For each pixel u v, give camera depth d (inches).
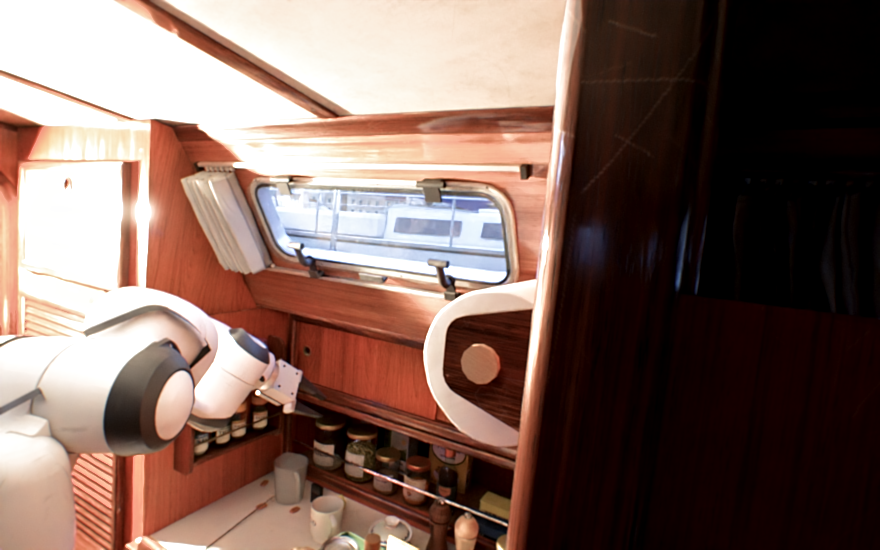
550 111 25.23
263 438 53.48
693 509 9.96
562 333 5.28
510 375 10.85
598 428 5.13
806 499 9.01
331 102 29.79
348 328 49.57
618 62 4.87
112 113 39.30
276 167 37.39
